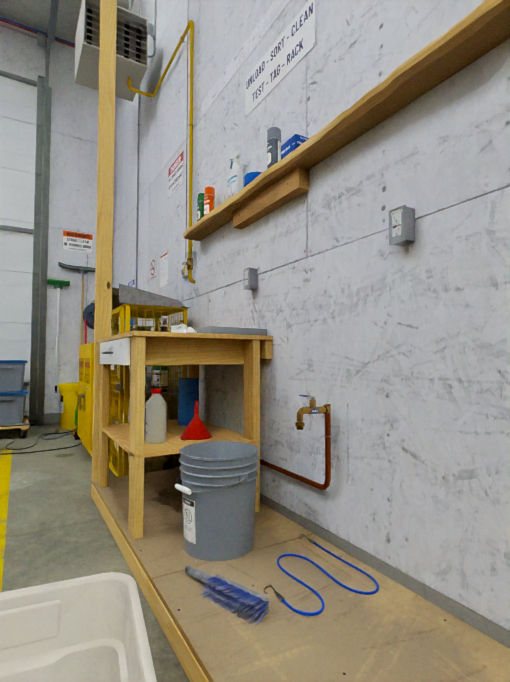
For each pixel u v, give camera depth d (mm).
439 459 1146
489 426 1027
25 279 4806
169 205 3311
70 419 4528
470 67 1094
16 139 4813
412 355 1233
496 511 1007
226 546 1395
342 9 1545
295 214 1778
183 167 3041
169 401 3202
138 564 1410
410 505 1227
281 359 1848
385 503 1310
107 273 2376
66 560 1575
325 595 1189
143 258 3982
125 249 4683
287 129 1847
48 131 5037
